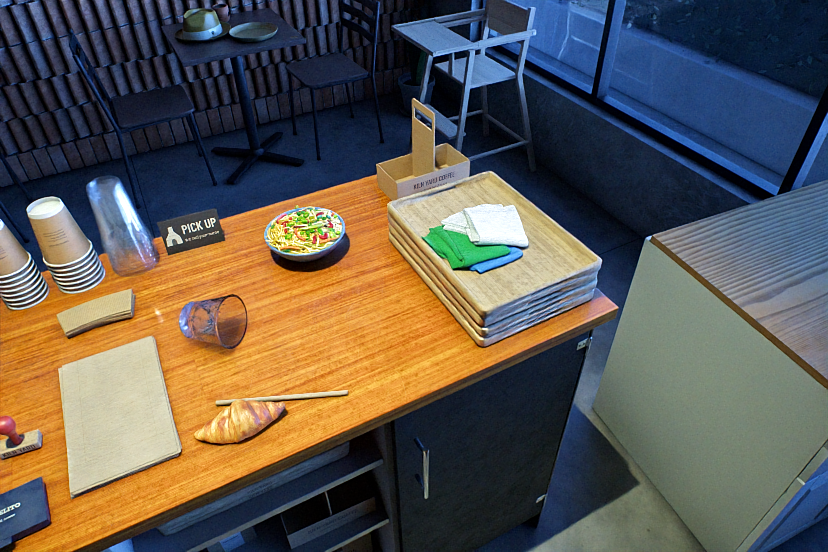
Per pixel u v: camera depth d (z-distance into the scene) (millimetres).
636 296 1626
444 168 1328
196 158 3401
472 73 2885
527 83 3164
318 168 3289
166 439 851
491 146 3452
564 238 1087
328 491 1313
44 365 976
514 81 3263
